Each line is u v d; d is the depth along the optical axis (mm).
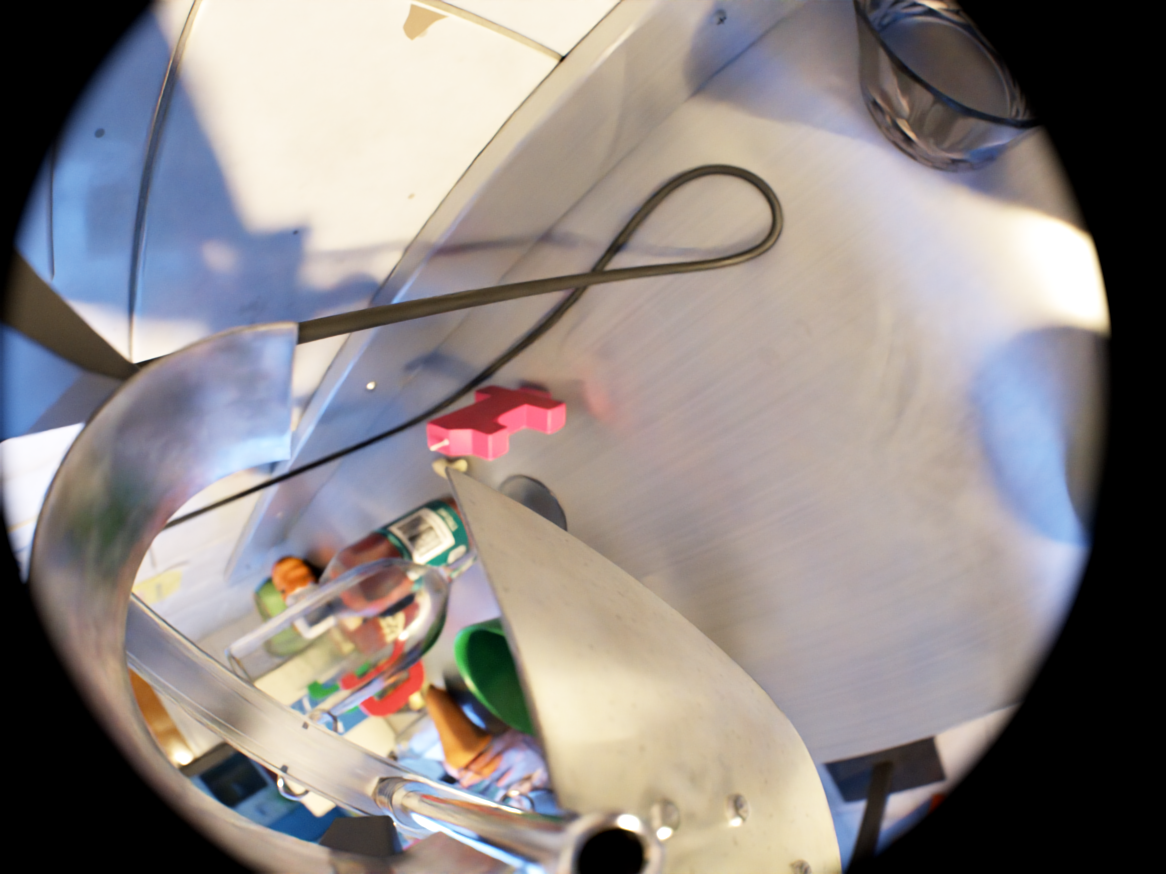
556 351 293
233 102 99
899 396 191
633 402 273
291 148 131
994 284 151
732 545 258
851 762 1130
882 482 203
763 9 156
